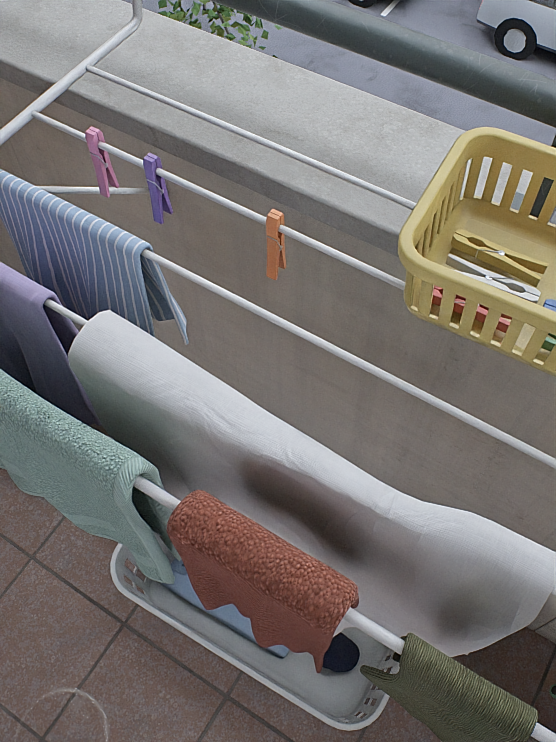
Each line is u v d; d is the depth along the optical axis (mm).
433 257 533
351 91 784
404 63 599
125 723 1300
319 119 761
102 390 525
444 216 526
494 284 504
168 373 492
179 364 502
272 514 591
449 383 865
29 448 508
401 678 410
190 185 586
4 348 635
